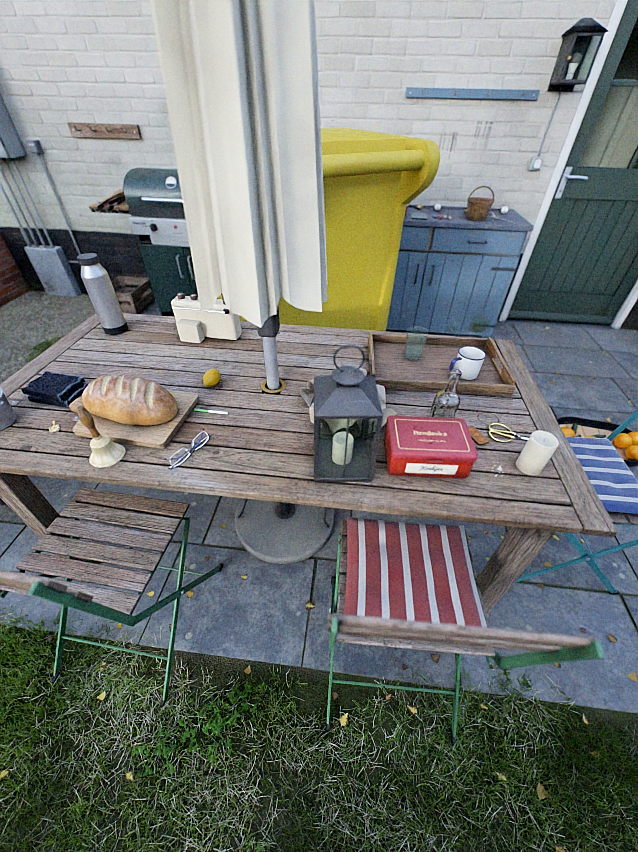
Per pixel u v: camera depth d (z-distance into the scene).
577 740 1.082
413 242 2.398
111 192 2.844
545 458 0.848
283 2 0.561
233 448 0.955
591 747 1.082
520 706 1.150
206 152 0.670
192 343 1.339
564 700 1.165
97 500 1.151
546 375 2.556
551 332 3.033
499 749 1.070
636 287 2.877
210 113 0.613
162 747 1.061
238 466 0.898
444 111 2.308
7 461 0.898
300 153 0.681
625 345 2.891
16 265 3.327
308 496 0.834
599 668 1.233
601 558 1.533
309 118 0.651
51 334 2.868
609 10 1.962
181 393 1.081
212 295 0.853
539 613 1.364
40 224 3.074
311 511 1.615
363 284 1.842
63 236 3.118
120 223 2.992
